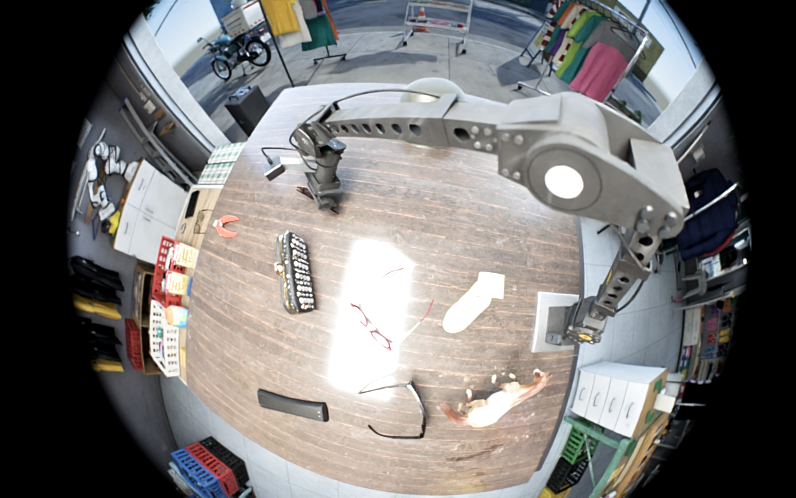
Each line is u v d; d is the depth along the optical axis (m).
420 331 0.439
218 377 0.355
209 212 0.783
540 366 0.398
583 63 0.806
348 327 0.439
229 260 0.481
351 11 3.307
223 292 0.448
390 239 0.508
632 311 1.098
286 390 0.374
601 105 0.092
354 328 0.438
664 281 1.151
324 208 0.453
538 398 0.367
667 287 1.119
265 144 0.622
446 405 0.349
